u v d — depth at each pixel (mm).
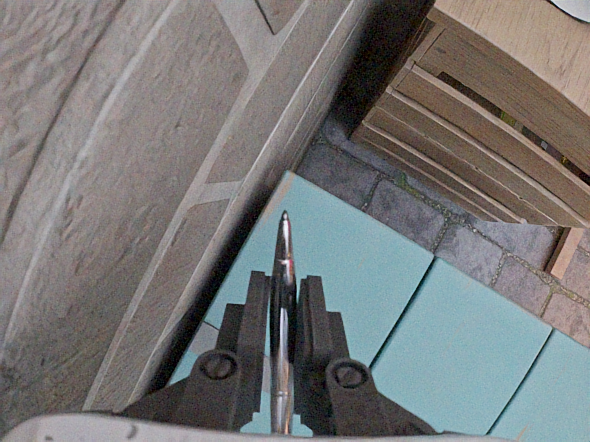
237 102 144
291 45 166
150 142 88
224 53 101
